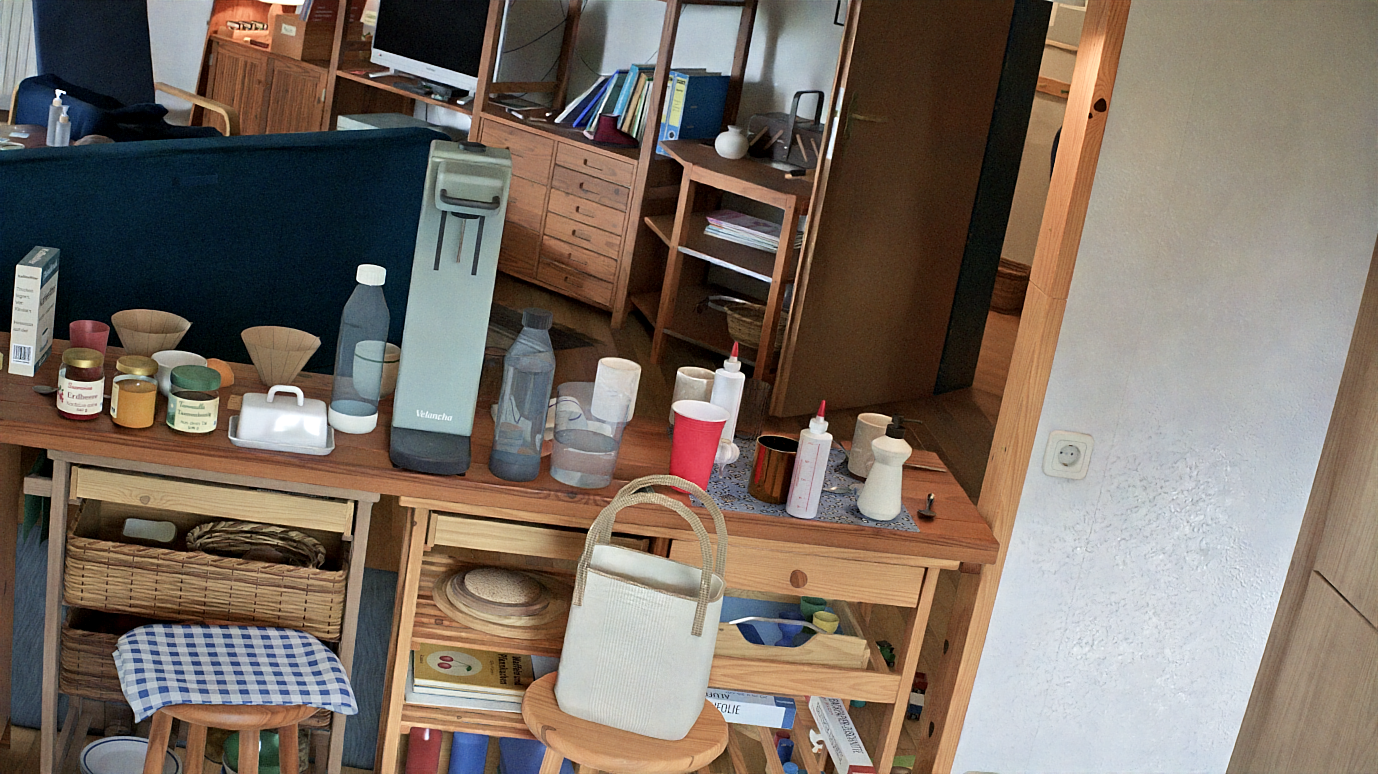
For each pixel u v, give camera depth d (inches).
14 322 121.97
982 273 280.37
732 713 142.06
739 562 126.38
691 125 286.05
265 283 211.27
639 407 251.15
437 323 121.18
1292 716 125.81
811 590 127.60
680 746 111.65
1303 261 124.61
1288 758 125.34
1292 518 130.37
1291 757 124.94
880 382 269.14
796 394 257.04
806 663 131.57
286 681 109.91
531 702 113.60
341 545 137.17
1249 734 133.33
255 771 108.56
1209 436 127.63
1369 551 118.91
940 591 207.04
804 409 259.27
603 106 291.87
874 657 135.10
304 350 131.74
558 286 291.06
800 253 250.62
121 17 300.49
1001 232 281.23
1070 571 129.42
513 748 141.27
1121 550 129.42
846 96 244.58
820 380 259.63
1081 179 120.89
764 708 142.11
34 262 121.95
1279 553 131.08
